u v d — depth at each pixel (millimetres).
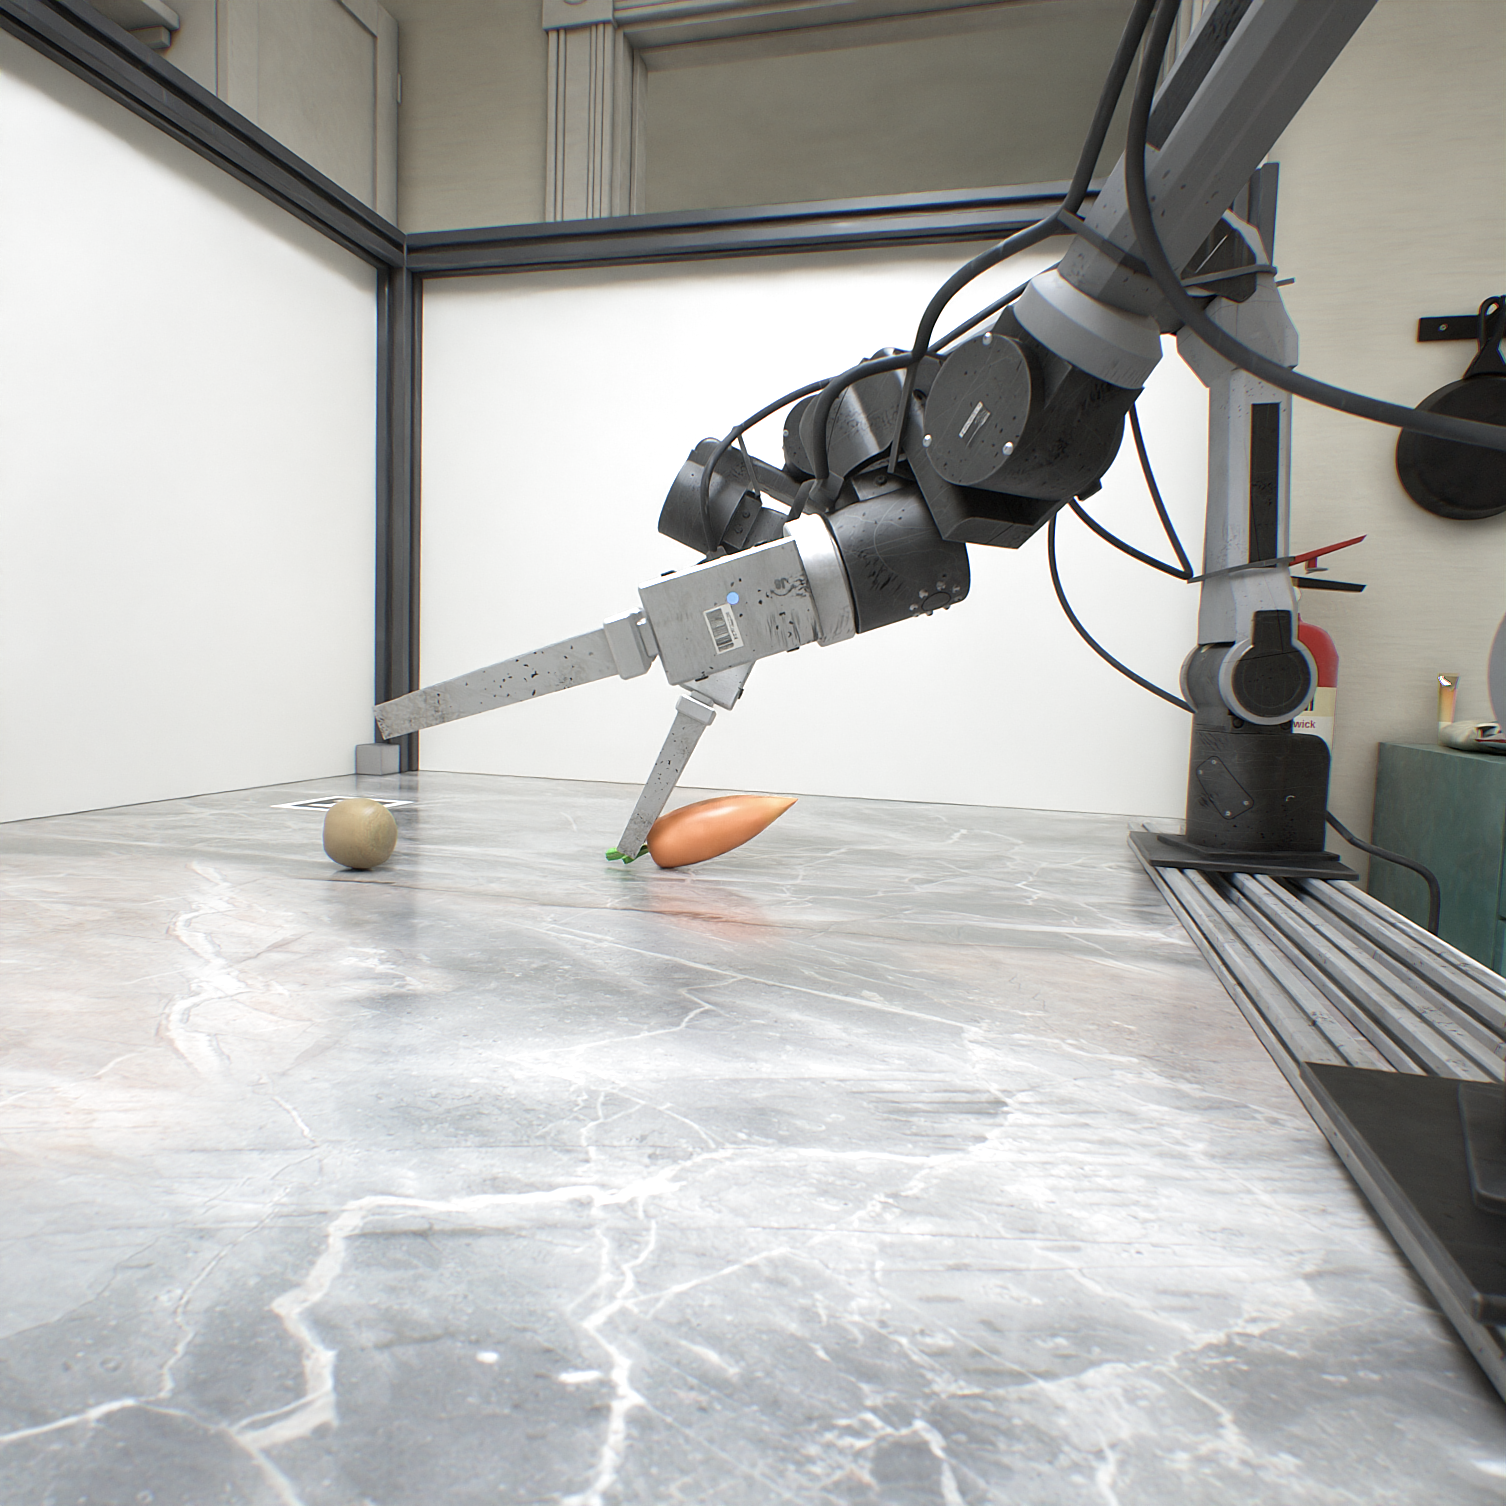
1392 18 1464
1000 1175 294
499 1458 183
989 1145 313
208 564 1016
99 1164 283
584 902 616
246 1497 173
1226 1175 299
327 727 1204
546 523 1257
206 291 995
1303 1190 291
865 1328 223
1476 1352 218
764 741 1206
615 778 1257
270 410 1087
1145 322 367
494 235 1207
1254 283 665
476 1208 267
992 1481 182
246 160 985
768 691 1201
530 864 727
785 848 829
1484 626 1485
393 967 473
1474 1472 188
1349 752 1540
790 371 1170
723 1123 322
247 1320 219
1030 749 1131
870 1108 337
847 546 431
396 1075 350
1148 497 1084
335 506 1197
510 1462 182
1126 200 339
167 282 950
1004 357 373
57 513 855
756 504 712
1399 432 1496
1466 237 1459
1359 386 1505
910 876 730
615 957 502
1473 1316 199
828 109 3365
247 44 1512
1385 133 1476
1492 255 1452
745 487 710
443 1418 192
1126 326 355
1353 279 1498
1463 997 432
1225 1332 226
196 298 984
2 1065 348
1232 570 693
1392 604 1513
